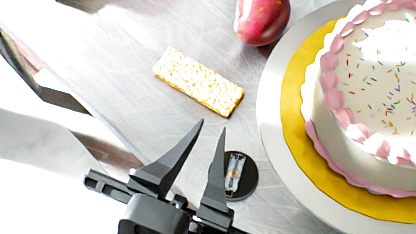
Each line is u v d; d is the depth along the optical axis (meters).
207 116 0.867
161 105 0.873
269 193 0.828
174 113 0.868
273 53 0.773
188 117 0.866
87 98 0.876
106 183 0.584
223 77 0.888
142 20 0.921
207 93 0.863
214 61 0.897
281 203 0.824
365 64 0.678
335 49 0.675
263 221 0.815
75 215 0.839
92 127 1.570
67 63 0.895
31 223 0.835
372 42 0.687
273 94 0.753
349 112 0.648
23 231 0.831
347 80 0.671
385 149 0.632
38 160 0.866
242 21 0.857
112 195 0.584
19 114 0.890
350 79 0.672
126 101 0.875
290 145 0.726
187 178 0.835
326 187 0.708
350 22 0.689
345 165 0.701
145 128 0.860
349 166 0.695
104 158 1.541
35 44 0.906
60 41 0.908
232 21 0.921
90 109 0.890
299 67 0.761
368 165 0.668
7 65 0.917
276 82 0.759
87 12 0.925
